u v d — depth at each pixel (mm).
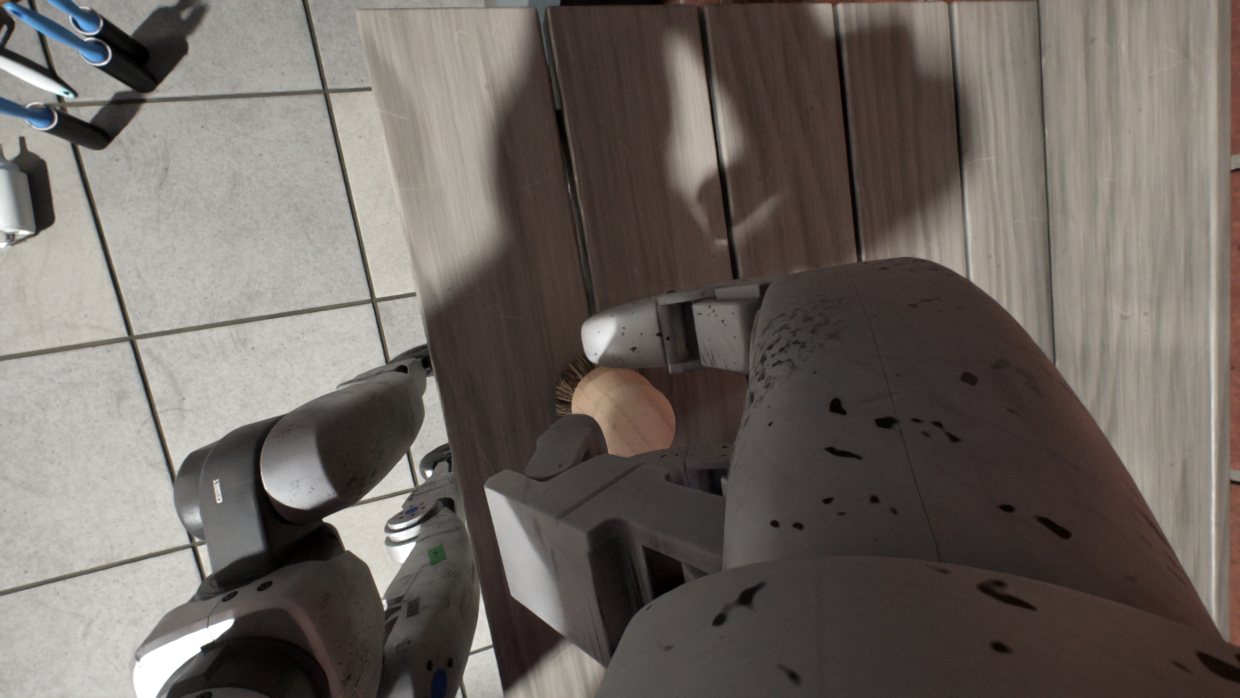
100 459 867
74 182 826
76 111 819
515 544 86
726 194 296
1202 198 283
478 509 267
